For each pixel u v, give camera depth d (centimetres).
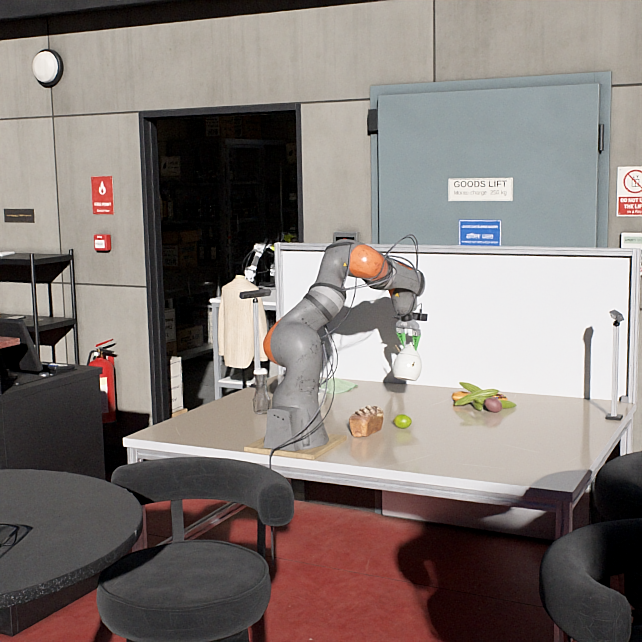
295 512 510.8
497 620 385.0
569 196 435.1
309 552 457.1
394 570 434.8
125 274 560.7
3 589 173.2
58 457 396.8
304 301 368.6
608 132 428.0
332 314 369.4
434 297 461.3
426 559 446.2
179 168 887.4
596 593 173.6
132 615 223.3
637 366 426.0
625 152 427.2
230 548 252.4
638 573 235.6
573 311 434.4
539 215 442.4
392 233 476.1
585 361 435.3
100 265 568.1
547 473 332.1
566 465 340.5
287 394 360.5
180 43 522.5
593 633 171.5
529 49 439.7
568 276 433.2
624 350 427.3
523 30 439.8
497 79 446.9
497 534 474.7
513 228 448.6
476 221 456.1
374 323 476.4
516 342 447.5
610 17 422.3
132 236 554.7
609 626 170.2
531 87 436.2
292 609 398.3
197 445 374.5
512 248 439.1
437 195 463.0
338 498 516.9
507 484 321.8
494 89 443.8
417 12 460.9
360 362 482.5
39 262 551.5
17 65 575.5
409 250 460.2
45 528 202.6
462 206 458.2
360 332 480.2
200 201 963.2
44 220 582.5
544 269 437.3
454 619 386.6
